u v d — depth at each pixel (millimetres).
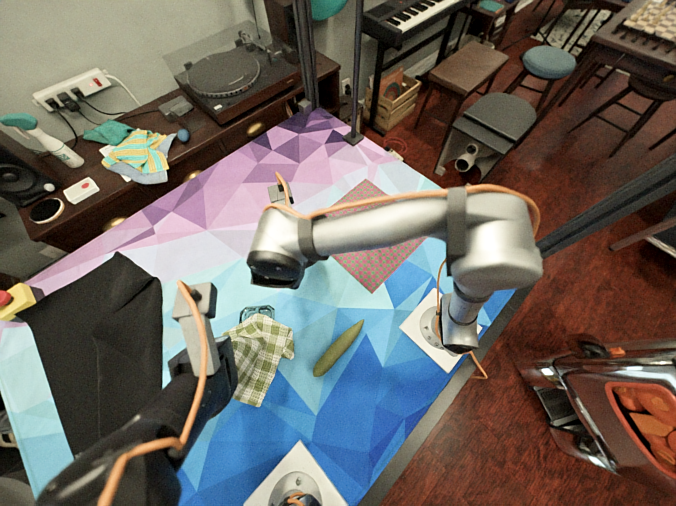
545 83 2339
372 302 652
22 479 741
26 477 753
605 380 867
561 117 2132
